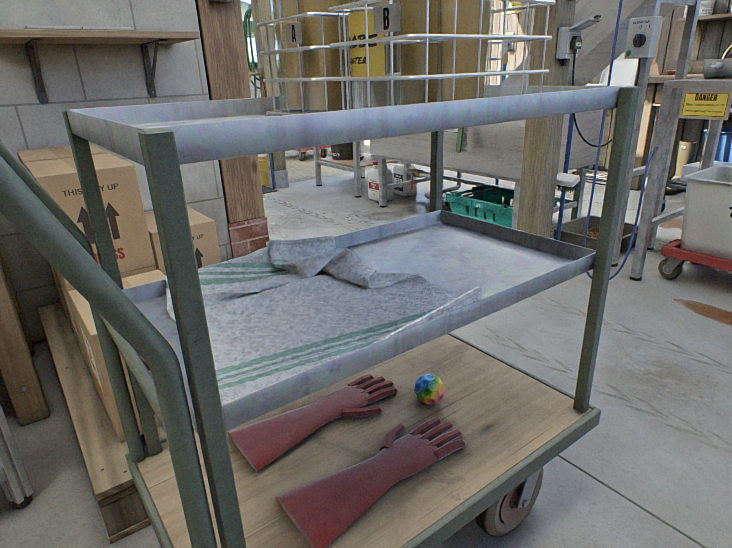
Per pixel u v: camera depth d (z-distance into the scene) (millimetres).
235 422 570
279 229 3372
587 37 2415
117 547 1121
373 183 3983
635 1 2208
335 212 3731
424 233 1212
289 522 842
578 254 1003
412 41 688
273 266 1008
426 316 721
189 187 2208
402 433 1038
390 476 905
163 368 472
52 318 1875
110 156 1557
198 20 2058
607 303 2170
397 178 4136
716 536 1095
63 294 1620
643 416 1473
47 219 383
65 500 1252
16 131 1787
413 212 3656
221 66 2140
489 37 647
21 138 1801
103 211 821
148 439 985
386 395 1140
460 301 759
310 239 1074
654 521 1136
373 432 1044
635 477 1258
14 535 1160
